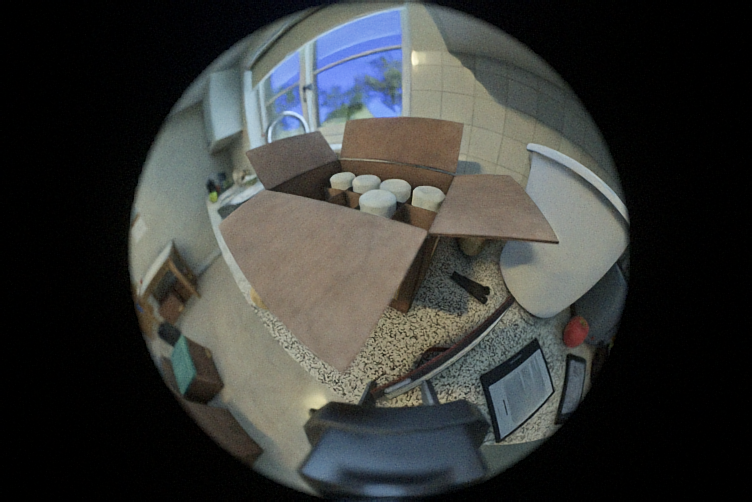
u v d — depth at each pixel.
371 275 0.102
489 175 0.231
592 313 0.086
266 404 0.540
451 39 0.099
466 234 0.117
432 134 0.271
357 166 0.394
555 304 0.148
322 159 0.361
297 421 0.508
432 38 0.140
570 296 0.118
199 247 1.293
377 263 0.109
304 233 0.137
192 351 0.428
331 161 0.382
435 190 0.306
